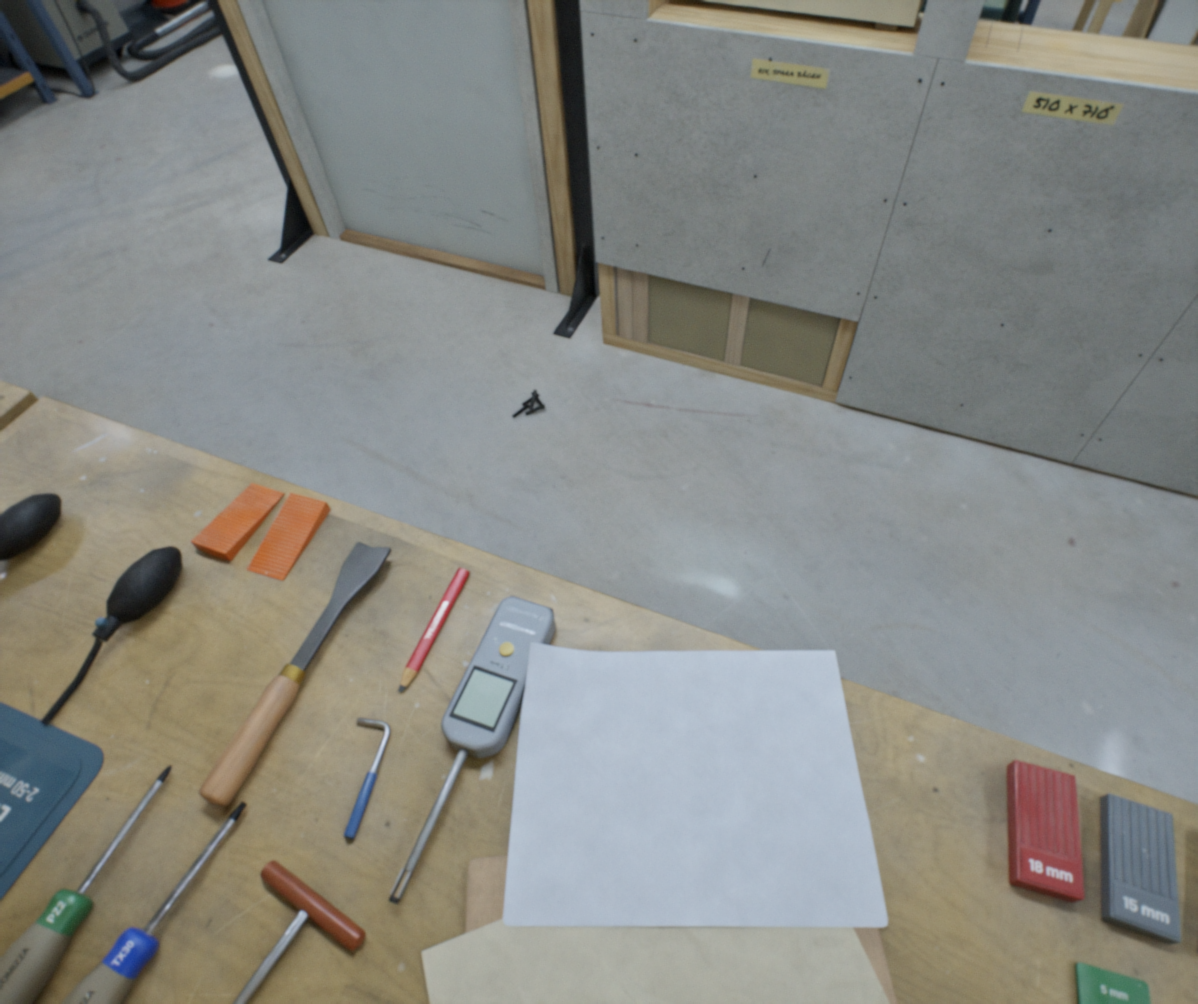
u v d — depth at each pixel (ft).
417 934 1.759
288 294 7.898
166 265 8.296
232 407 6.901
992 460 6.192
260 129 10.123
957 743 1.981
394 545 2.435
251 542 2.463
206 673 2.184
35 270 8.330
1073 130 4.269
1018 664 5.105
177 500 2.583
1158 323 4.918
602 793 1.933
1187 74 4.040
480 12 5.919
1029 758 1.950
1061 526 5.772
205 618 2.296
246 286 8.010
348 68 6.823
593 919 1.749
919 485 6.063
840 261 5.497
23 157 9.893
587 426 6.593
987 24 4.513
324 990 1.698
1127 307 4.918
